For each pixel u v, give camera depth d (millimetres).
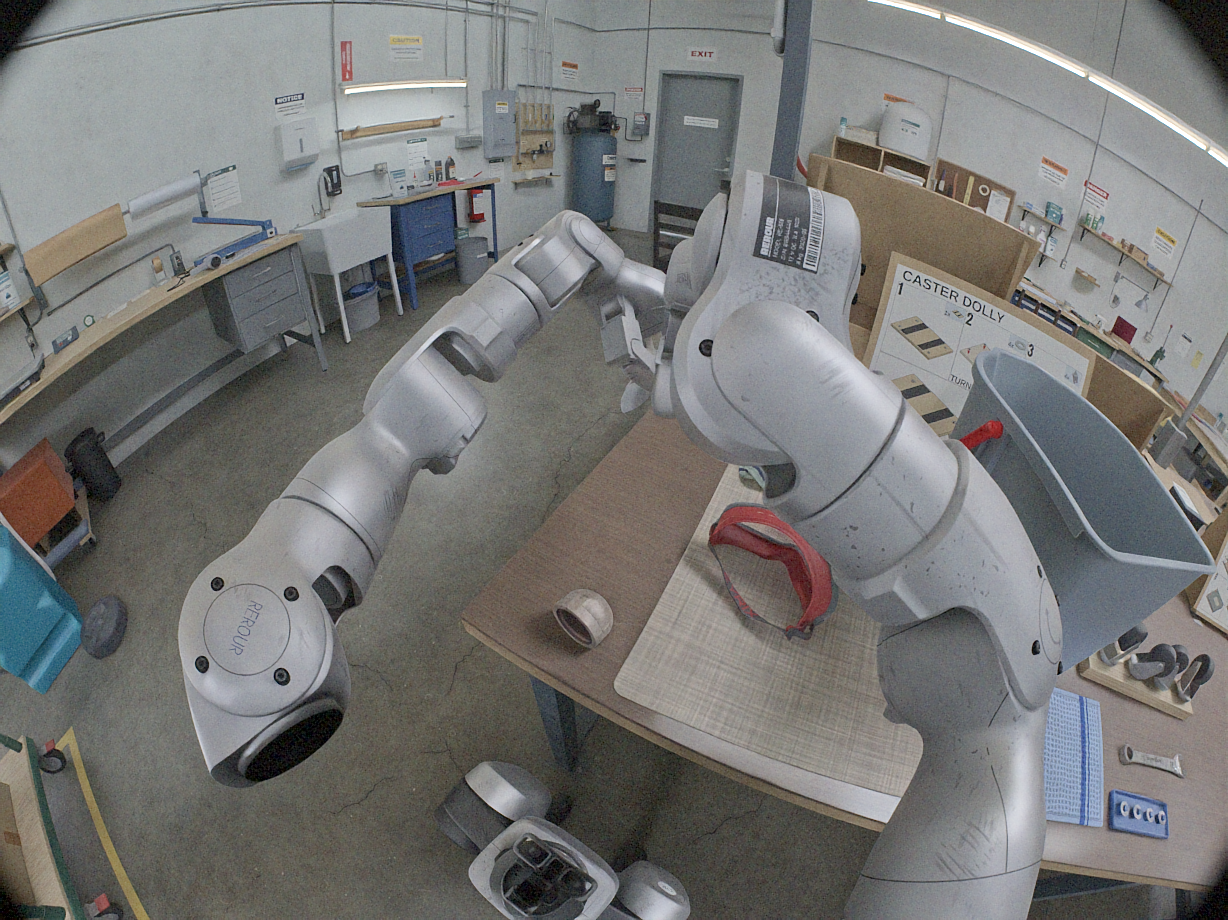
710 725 357
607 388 2347
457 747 1037
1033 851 58
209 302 1926
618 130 4207
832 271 113
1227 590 286
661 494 572
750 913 710
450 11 2247
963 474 108
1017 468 278
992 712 97
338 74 1933
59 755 527
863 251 718
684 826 907
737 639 423
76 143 717
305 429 2021
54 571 1094
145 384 1798
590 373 2454
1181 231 1410
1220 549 303
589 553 500
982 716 100
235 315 1749
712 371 122
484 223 4023
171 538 1413
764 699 374
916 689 126
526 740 1074
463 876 770
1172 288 1777
